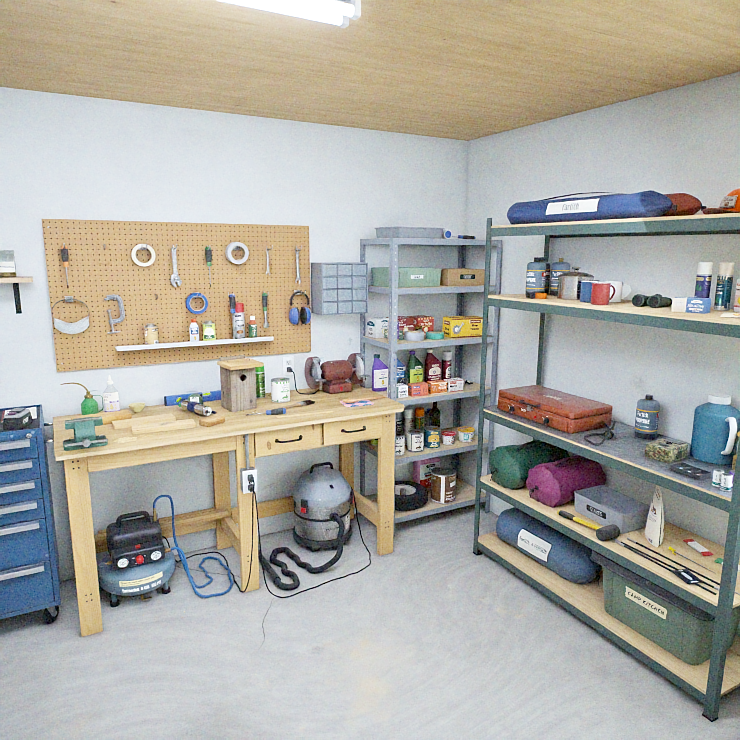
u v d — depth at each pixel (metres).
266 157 3.283
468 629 2.768
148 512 3.312
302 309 3.466
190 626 2.778
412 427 3.939
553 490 2.937
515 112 3.093
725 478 2.145
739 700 2.338
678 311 2.331
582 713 2.268
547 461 3.216
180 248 3.128
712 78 2.469
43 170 2.794
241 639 2.687
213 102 2.920
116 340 3.057
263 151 3.269
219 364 3.098
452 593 3.058
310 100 2.870
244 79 2.524
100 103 2.858
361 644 2.658
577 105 2.938
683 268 2.657
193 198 3.137
